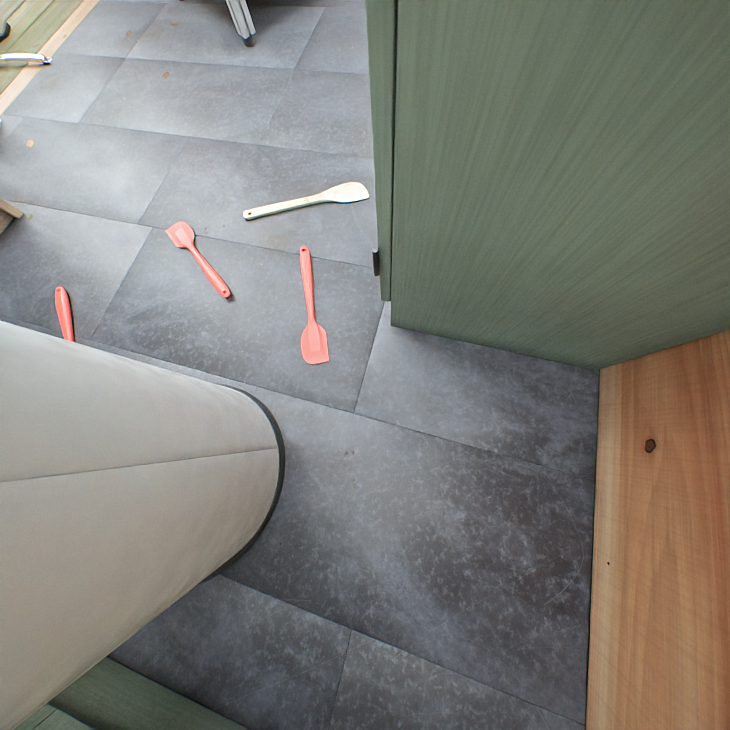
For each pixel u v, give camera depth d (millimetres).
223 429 323
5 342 168
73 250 648
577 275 266
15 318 605
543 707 348
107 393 205
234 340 540
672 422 321
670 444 317
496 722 348
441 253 289
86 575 162
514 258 267
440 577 398
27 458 142
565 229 222
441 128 176
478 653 369
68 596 154
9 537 129
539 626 372
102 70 856
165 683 391
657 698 272
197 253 597
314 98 727
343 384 494
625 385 400
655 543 308
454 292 352
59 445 157
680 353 331
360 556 414
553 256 252
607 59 130
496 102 156
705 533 265
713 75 125
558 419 445
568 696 349
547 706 348
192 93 781
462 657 370
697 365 308
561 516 406
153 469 213
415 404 472
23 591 133
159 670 396
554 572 387
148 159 717
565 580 384
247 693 379
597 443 427
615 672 318
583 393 453
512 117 161
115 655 406
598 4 116
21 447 141
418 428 460
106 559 173
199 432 279
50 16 989
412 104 168
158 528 212
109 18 944
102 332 573
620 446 384
